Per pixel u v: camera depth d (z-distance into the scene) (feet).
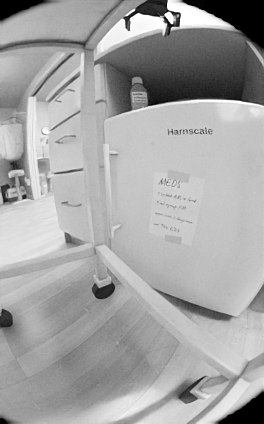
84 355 0.702
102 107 1.020
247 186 0.510
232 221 0.624
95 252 1.060
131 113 0.827
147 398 0.328
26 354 0.606
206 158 0.631
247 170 0.483
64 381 0.460
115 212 1.236
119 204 1.177
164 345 0.737
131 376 0.525
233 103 0.377
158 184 0.892
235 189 0.567
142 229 1.095
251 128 0.372
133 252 1.234
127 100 1.215
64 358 0.655
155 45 0.498
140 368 0.582
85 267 1.786
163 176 0.850
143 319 1.014
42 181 9.661
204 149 0.620
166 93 1.454
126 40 0.497
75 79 1.101
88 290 1.395
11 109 6.897
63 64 3.190
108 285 1.238
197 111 0.549
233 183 0.566
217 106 0.454
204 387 0.192
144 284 0.645
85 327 0.959
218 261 0.735
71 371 0.554
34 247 2.302
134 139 0.893
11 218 4.190
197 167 0.686
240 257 0.619
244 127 0.401
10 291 1.260
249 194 0.512
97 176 0.890
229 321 0.735
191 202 0.776
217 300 0.774
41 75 3.851
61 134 1.512
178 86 1.188
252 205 0.513
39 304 1.159
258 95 0.365
